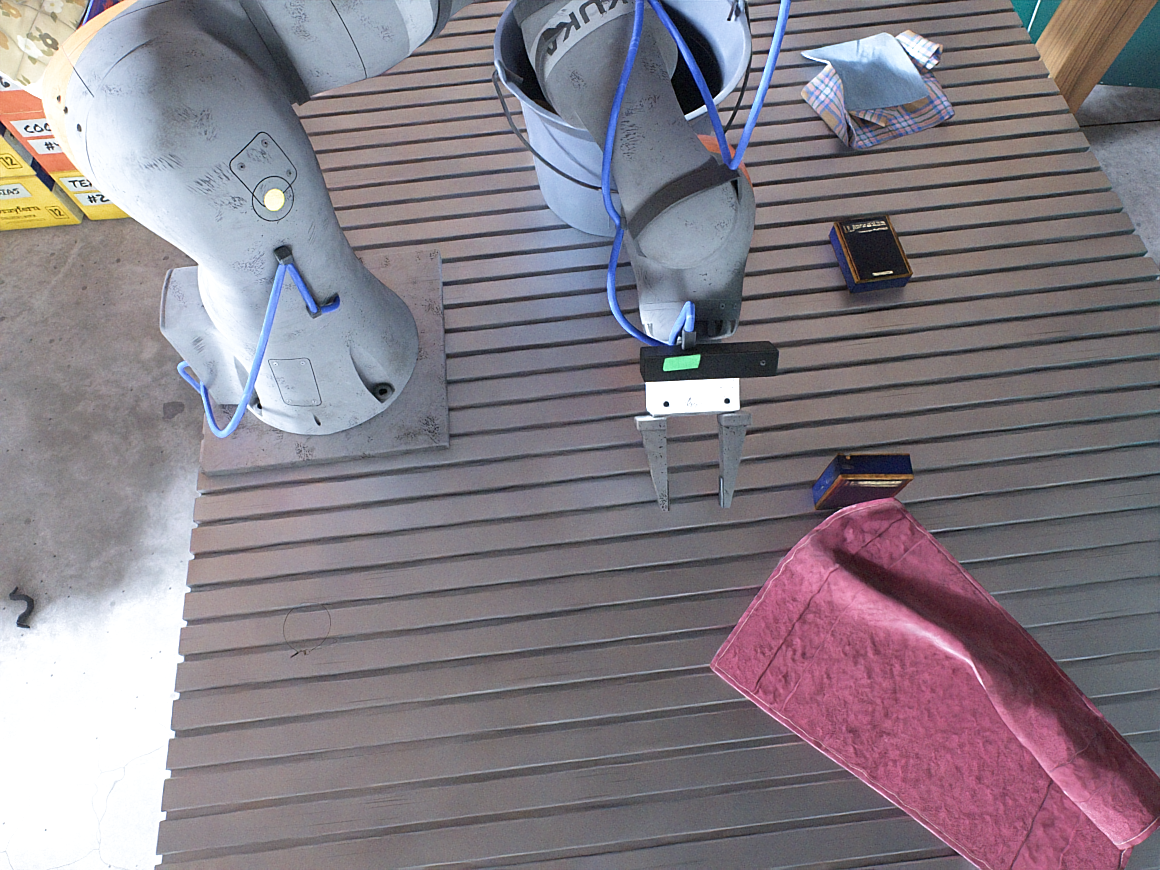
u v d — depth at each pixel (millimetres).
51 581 1721
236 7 613
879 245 997
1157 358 959
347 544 872
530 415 937
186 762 776
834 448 908
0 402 1928
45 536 1768
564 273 1043
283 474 912
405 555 864
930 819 731
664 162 640
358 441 909
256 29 624
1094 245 1023
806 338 973
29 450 1866
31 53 1637
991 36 1204
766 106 1161
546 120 875
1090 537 850
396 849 737
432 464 913
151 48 561
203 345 839
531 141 978
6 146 1905
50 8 1617
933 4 1240
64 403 1921
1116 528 854
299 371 829
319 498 897
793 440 912
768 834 733
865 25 1229
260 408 928
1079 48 1886
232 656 822
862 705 777
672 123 643
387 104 1177
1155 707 772
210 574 861
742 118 1143
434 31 706
